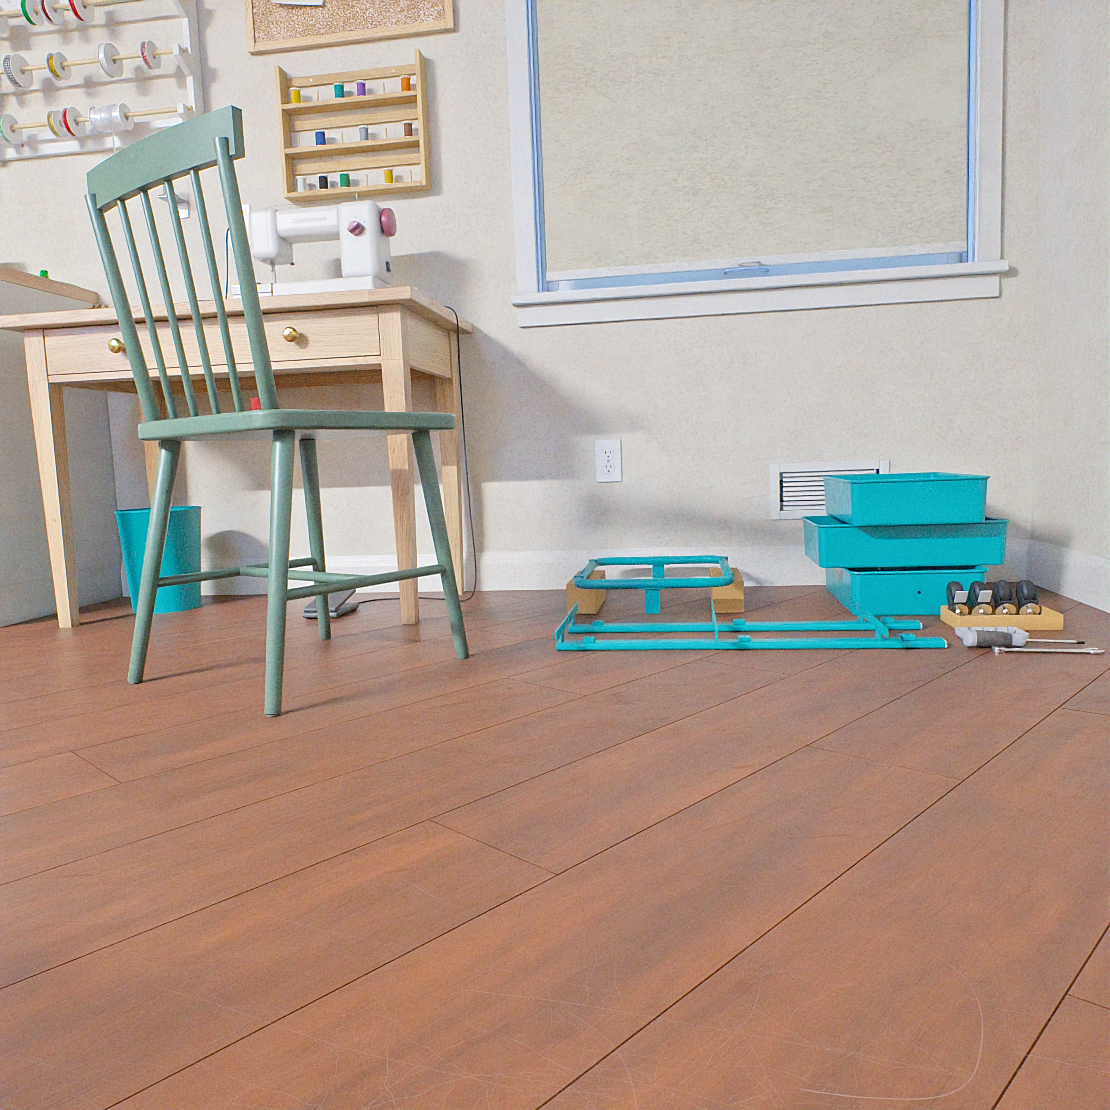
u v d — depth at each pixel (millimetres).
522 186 2325
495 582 2461
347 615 2143
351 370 2369
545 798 936
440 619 2037
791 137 2201
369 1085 513
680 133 2240
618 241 2292
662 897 717
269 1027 570
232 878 781
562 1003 583
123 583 2636
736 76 2206
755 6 2181
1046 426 2134
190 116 2377
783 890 720
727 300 2284
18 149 2526
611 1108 487
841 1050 526
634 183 2271
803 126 2194
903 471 2277
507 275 2374
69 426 2429
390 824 884
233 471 2558
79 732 1248
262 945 669
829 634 1704
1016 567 2248
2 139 2438
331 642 1819
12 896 763
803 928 662
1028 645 1546
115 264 1451
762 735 1115
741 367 2309
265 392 1294
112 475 2606
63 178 2536
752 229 2238
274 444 1323
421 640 1803
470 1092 504
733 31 2195
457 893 737
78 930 702
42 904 747
